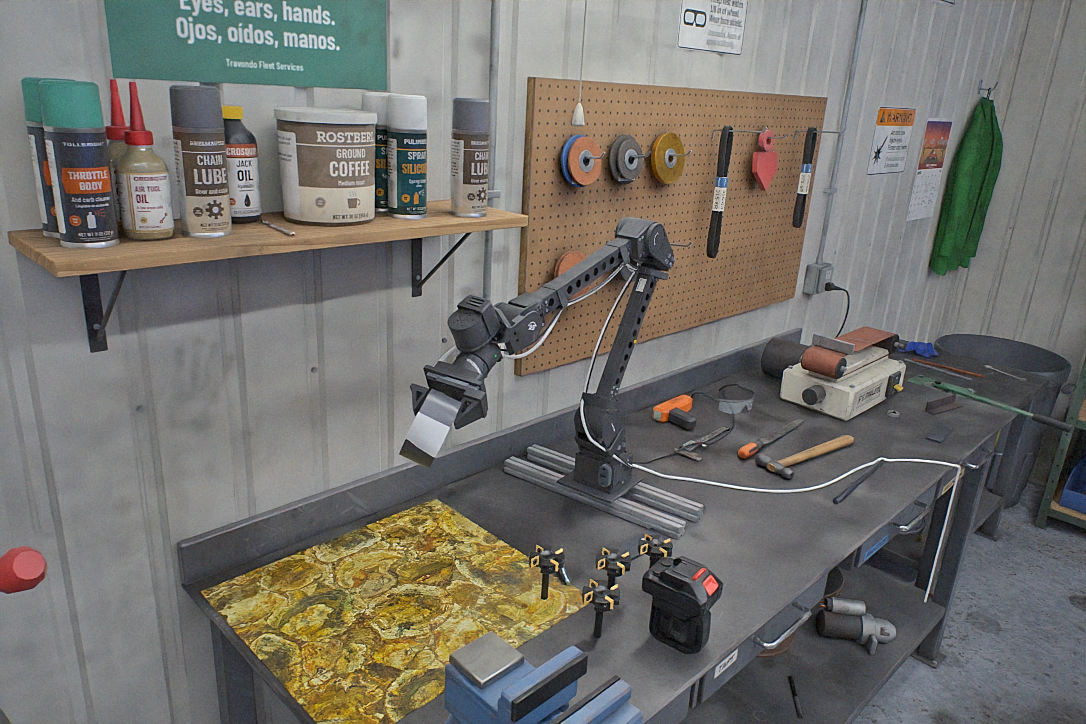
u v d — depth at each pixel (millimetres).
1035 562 3244
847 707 2101
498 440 1807
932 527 2759
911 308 3670
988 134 3490
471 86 1529
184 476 1328
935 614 2509
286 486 1478
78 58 1057
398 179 1298
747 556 1533
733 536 1599
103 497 1241
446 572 1421
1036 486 3907
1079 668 2637
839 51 2517
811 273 2761
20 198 1053
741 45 2126
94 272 942
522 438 1866
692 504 1655
